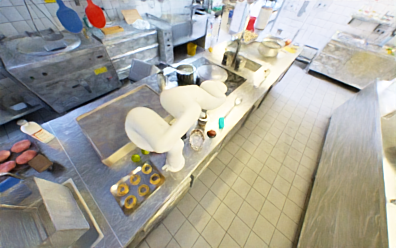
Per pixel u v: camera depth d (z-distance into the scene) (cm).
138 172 84.5
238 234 141.9
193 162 91.8
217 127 112.1
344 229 102.0
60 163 84.1
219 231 142.1
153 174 82.4
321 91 321.2
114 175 82.4
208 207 154.7
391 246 75.4
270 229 146.9
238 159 194.7
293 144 219.2
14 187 56.2
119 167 85.6
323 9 317.5
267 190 171.7
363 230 91.2
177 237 136.3
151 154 92.8
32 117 209.1
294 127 242.4
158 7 302.5
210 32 353.3
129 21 247.5
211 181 172.7
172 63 342.7
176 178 84.4
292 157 204.2
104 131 103.2
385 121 140.7
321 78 359.5
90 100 241.1
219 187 169.1
